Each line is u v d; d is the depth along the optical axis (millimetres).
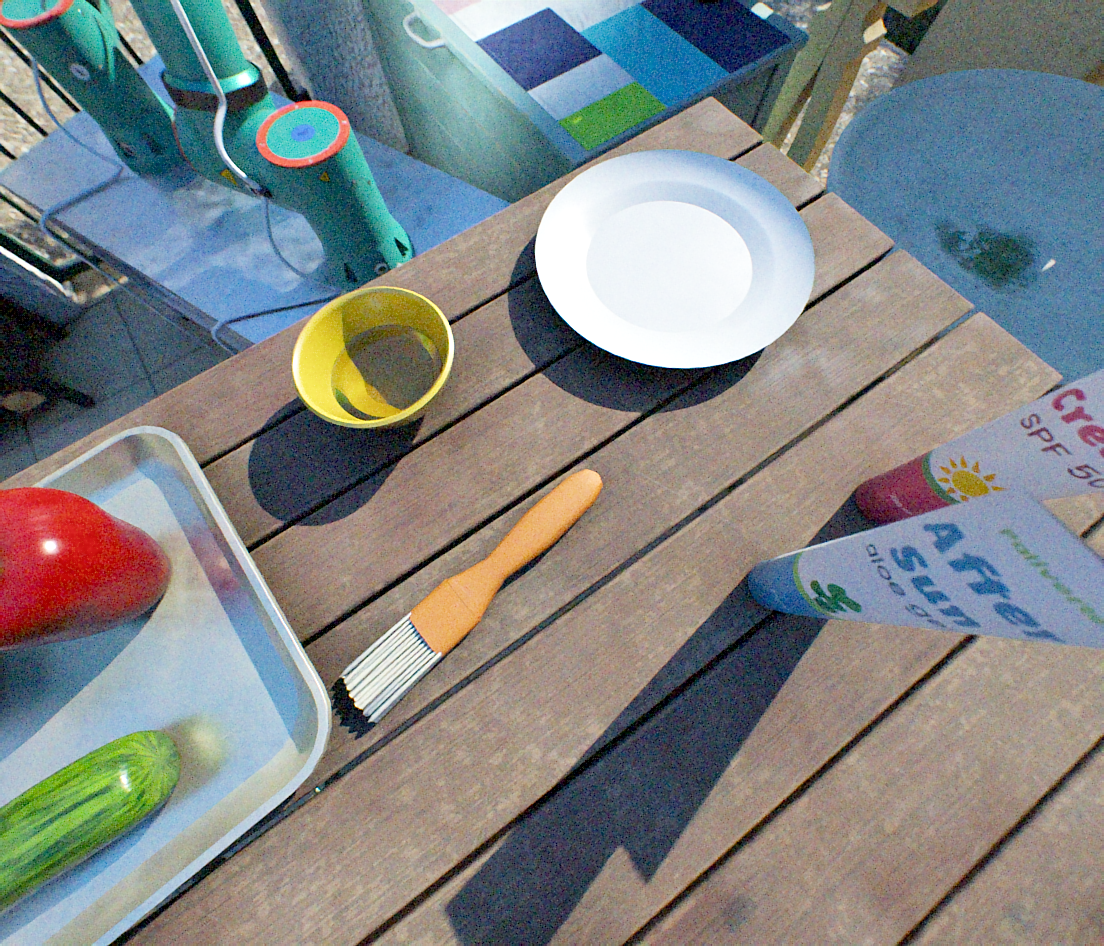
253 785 227
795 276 301
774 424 286
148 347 1197
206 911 215
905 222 504
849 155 470
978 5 545
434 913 212
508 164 859
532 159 772
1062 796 219
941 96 499
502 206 755
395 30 945
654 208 338
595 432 288
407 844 221
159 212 777
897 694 235
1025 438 171
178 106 522
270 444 293
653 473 278
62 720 242
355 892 215
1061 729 227
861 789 222
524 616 253
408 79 1040
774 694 237
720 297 310
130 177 807
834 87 781
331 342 280
